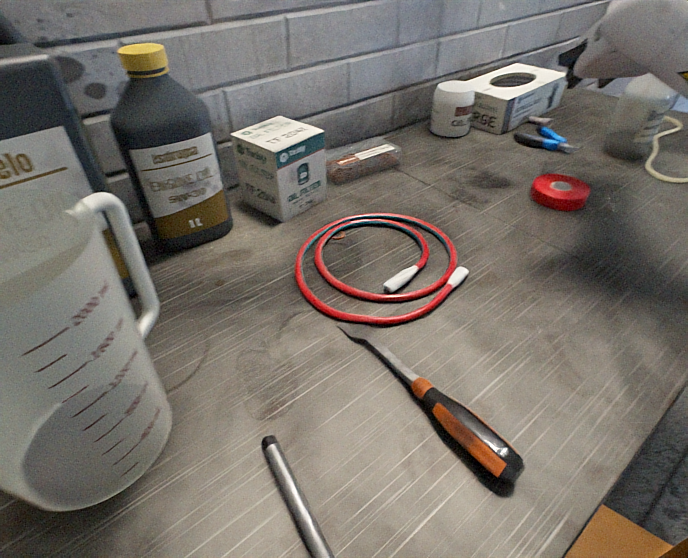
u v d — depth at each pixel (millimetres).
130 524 308
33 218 297
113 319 264
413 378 387
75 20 453
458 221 603
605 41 513
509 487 325
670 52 379
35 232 303
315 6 615
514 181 691
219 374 408
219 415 375
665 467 1246
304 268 528
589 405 378
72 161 378
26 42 362
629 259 535
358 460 343
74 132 371
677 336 438
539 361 416
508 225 595
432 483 328
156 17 498
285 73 638
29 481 275
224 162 648
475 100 836
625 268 522
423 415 373
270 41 599
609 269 520
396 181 693
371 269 525
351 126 774
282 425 367
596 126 862
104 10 465
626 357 418
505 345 432
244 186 625
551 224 596
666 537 1108
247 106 626
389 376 405
